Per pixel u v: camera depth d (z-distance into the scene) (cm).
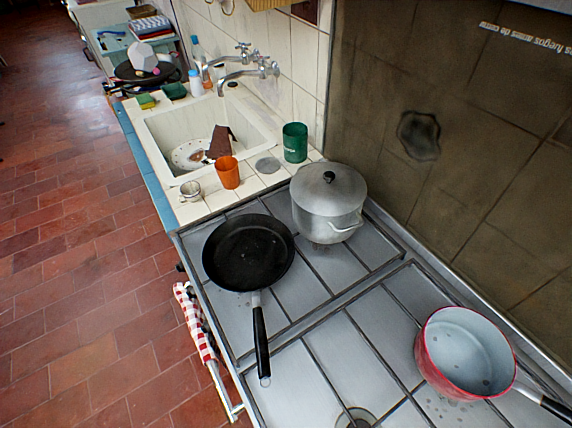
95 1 262.1
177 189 98.1
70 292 170.4
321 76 88.2
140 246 190.1
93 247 190.8
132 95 226.9
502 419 54.1
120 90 184.6
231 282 73.0
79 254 187.5
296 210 76.0
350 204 71.1
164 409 131.6
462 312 60.2
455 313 61.2
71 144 266.0
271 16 97.6
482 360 59.9
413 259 76.1
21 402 135.1
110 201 217.5
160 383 138.4
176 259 182.8
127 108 133.6
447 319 63.7
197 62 133.3
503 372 54.5
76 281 175.0
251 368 60.6
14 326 158.4
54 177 237.1
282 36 97.1
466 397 51.8
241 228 83.6
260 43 112.3
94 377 140.9
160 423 128.3
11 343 152.5
